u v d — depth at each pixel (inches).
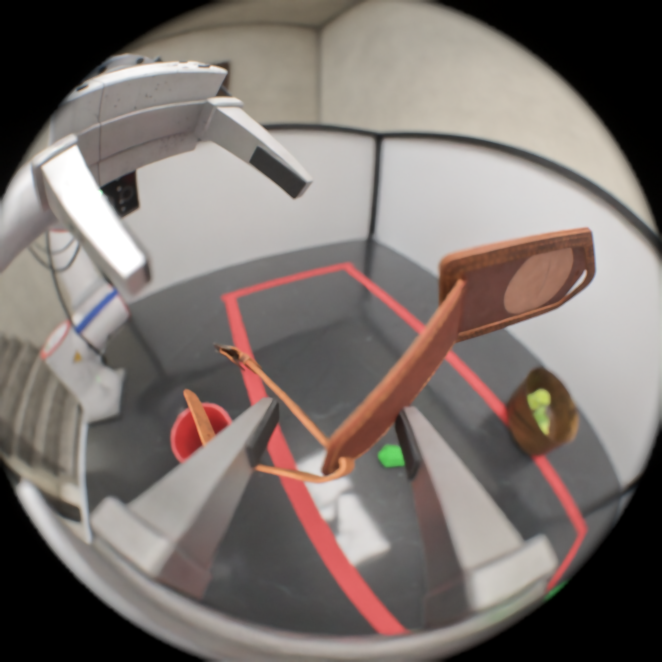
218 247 30.98
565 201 9.33
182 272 30.24
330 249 37.72
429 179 25.13
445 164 21.39
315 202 33.51
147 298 27.82
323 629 3.60
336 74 27.87
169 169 19.25
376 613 4.48
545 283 2.64
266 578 6.64
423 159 24.03
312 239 38.07
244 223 30.59
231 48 15.87
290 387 17.31
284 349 20.32
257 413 3.11
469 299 3.10
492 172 16.06
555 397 12.30
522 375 17.04
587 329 11.20
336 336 21.60
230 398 16.32
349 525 9.68
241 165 24.24
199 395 16.29
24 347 22.69
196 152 19.68
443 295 2.92
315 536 9.14
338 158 29.40
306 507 10.59
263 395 16.68
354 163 31.03
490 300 3.10
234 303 25.78
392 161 29.37
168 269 28.59
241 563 7.22
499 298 3.05
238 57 19.53
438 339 2.76
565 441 8.29
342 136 26.70
